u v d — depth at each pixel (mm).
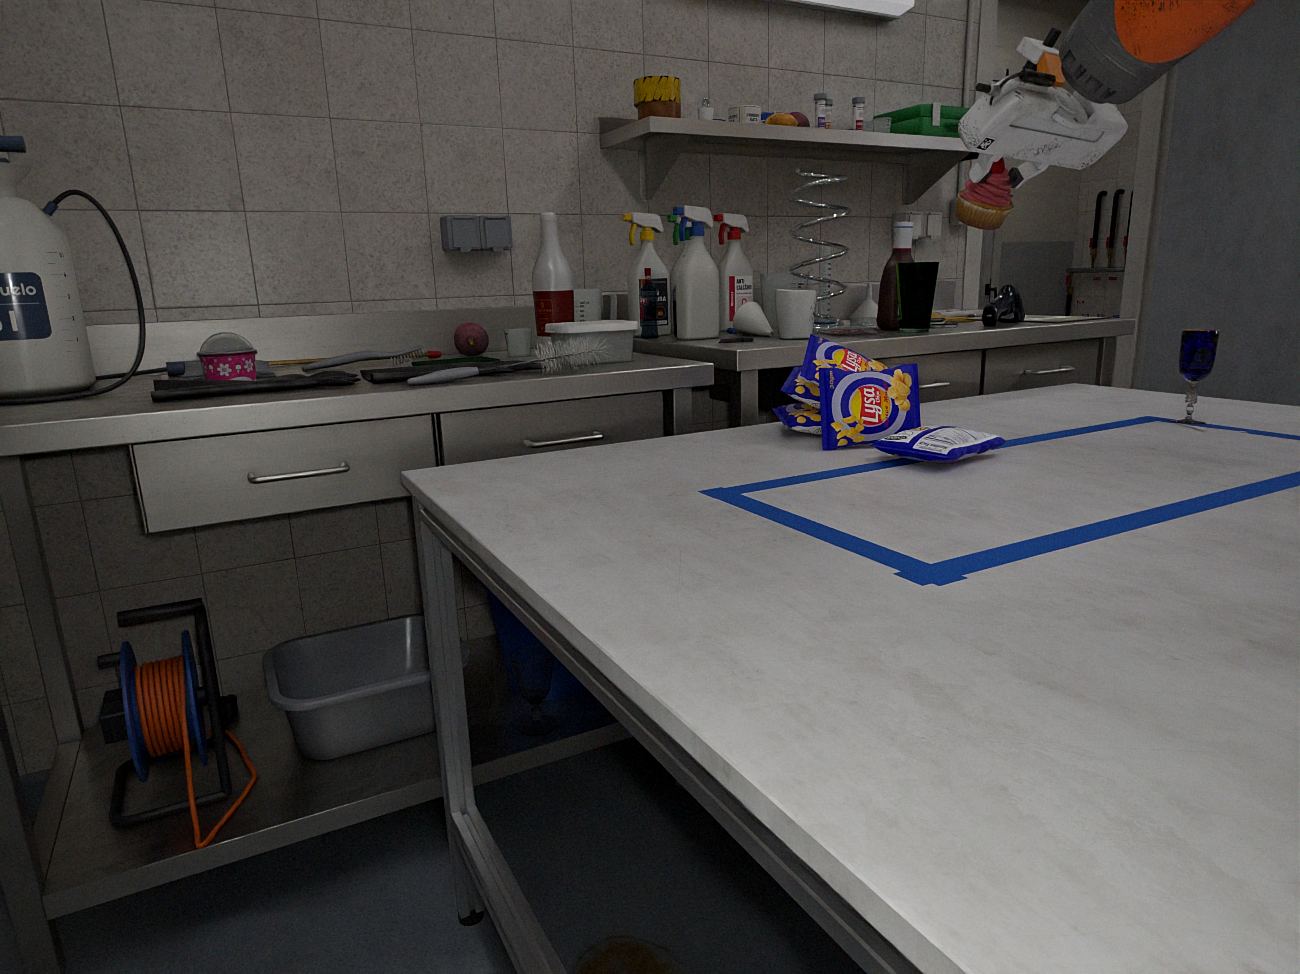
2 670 1580
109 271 1532
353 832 1608
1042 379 1983
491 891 1133
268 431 1195
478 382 1312
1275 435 1268
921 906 352
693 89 2013
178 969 1295
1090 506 927
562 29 1834
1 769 1122
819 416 1348
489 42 1767
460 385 1285
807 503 973
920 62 2323
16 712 1605
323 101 1641
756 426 1478
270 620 1796
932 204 2452
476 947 1320
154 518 1148
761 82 2097
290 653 1662
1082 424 1404
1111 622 625
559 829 1598
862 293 2368
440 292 1825
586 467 1195
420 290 1804
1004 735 479
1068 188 5208
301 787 1418
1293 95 2559
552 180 1893
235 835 1298
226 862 1292
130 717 1297
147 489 1136
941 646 594
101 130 1484
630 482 1100
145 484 1134
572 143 1898
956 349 1782
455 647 1249
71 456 1563
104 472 1593
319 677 1696
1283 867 368
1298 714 491
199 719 1386
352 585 1865
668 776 1757
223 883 1480
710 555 802
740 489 1046
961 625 628
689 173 2054
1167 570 727
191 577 1704
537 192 1883
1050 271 5286
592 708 1650
